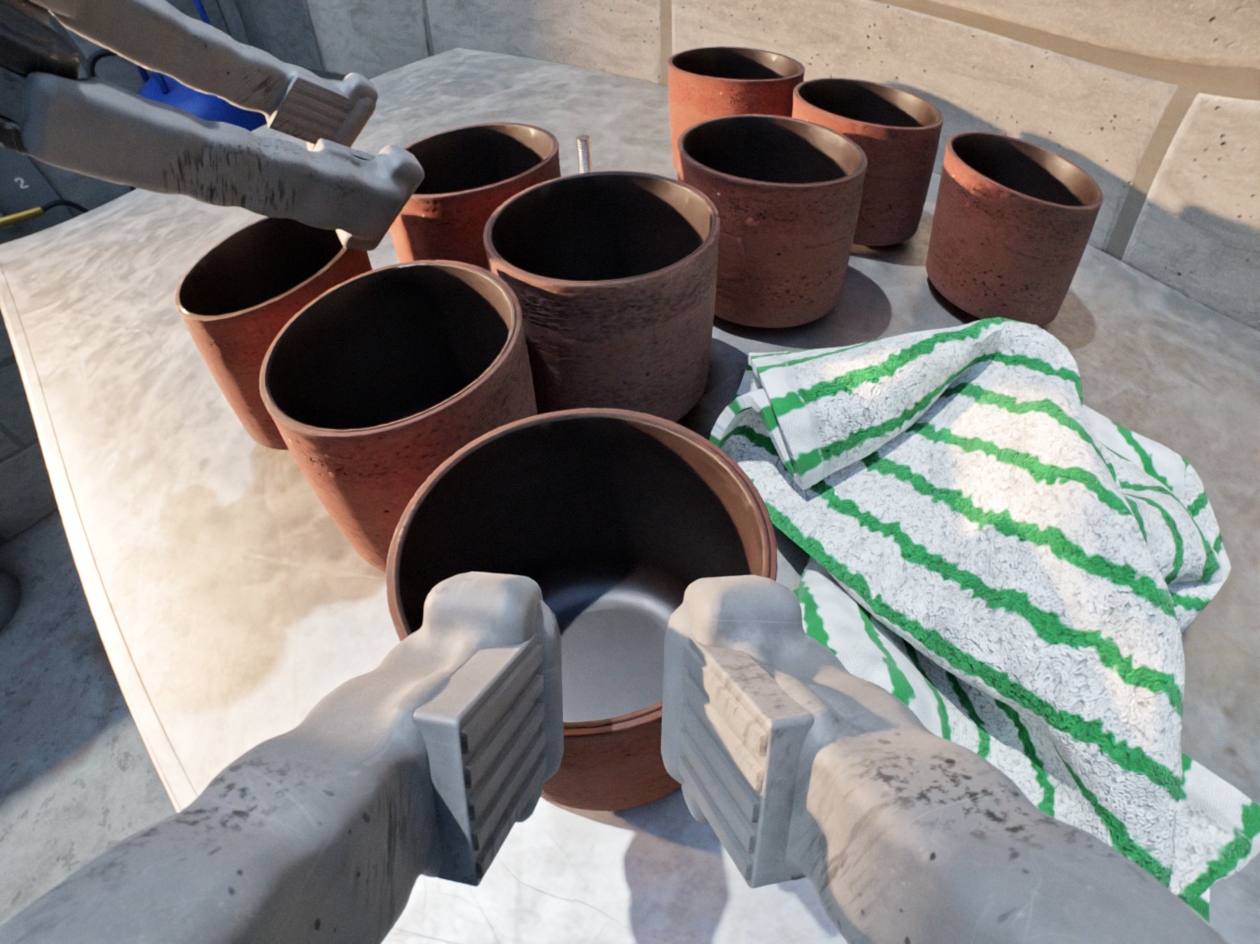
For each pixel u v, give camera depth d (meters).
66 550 1.302
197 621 0.218
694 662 0.095
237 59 0.201
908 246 0.366
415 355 0.244
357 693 0.077
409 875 0.065
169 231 0.441
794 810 0.074
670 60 0.368
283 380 0.197
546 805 0.180
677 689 0.101
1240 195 0.295
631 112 0.509
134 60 0.183
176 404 0.299
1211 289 0.332
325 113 0.236
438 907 0.158
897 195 0.326
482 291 0.217
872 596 0.184
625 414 0.168
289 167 0.176
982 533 0.172
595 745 0.122
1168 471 0.210
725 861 0.168
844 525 0.204
